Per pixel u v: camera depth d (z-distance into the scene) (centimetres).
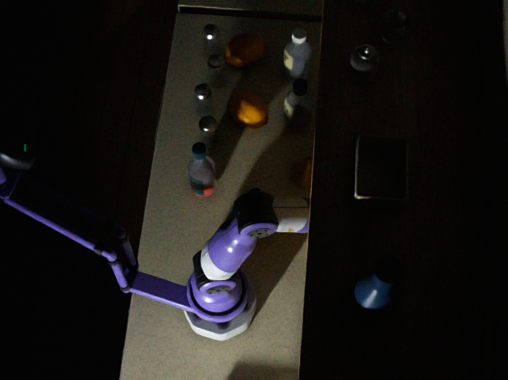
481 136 126.7
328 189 122.8
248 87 188.9
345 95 129.6
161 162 180.8
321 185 123.1
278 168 180.2
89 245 141.6
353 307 115.2
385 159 124.4
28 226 271.8
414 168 124.3
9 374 250.9
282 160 181.0
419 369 111.5
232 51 185.9
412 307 115.2
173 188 178.1
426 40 134.2
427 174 123.9
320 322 114.3
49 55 300.4
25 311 259.5
